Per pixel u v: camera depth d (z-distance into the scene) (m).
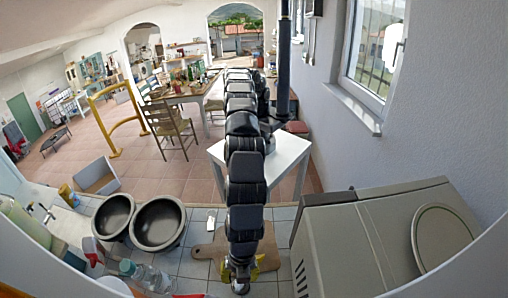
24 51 1.210
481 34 0.154
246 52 10.168
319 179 1.767
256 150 0.226
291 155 0.789
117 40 4.351
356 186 1.020
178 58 4.891
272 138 0.822
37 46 1.537
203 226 0.538
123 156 2.278
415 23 0.396
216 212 0.577
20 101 2.237
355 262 0.207
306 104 2.173
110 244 0.439
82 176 1.610
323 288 0.184
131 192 1.721
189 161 2.164
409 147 0.566
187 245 0.480
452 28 0.245
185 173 1.988
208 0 4.043
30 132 2.880
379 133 0.750
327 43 1.289
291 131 1.942
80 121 3.793
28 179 1.653
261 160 0.224
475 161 0.257
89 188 1.707
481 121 0.229
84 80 4.858
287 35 0.489
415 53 0.451
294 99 2.556
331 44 1.216
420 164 0.504
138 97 4.728
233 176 0.209
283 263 0.439
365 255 0.213
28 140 2.794
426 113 0.459
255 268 0.279
